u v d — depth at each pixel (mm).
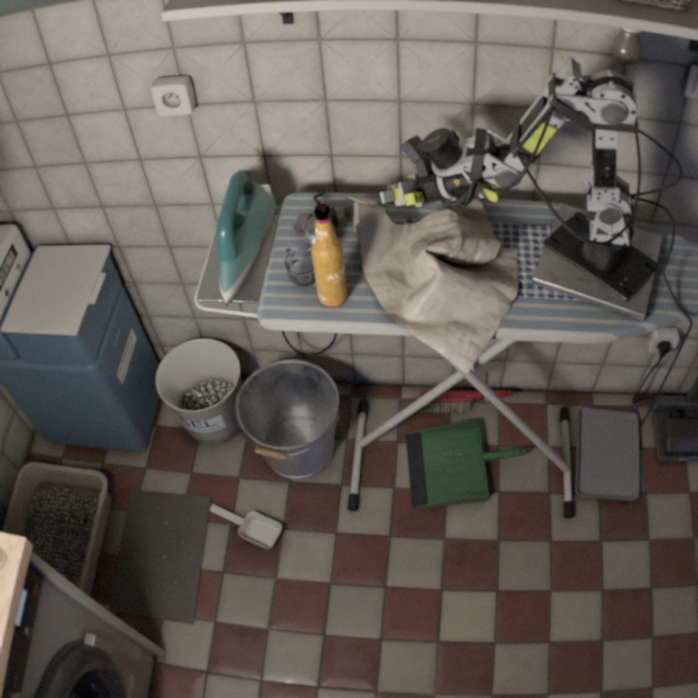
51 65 1372
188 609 1853
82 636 1336
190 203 1701
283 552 1953
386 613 1830
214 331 2125
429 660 1741
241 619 1837
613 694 1625
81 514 1993
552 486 2018
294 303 1352
